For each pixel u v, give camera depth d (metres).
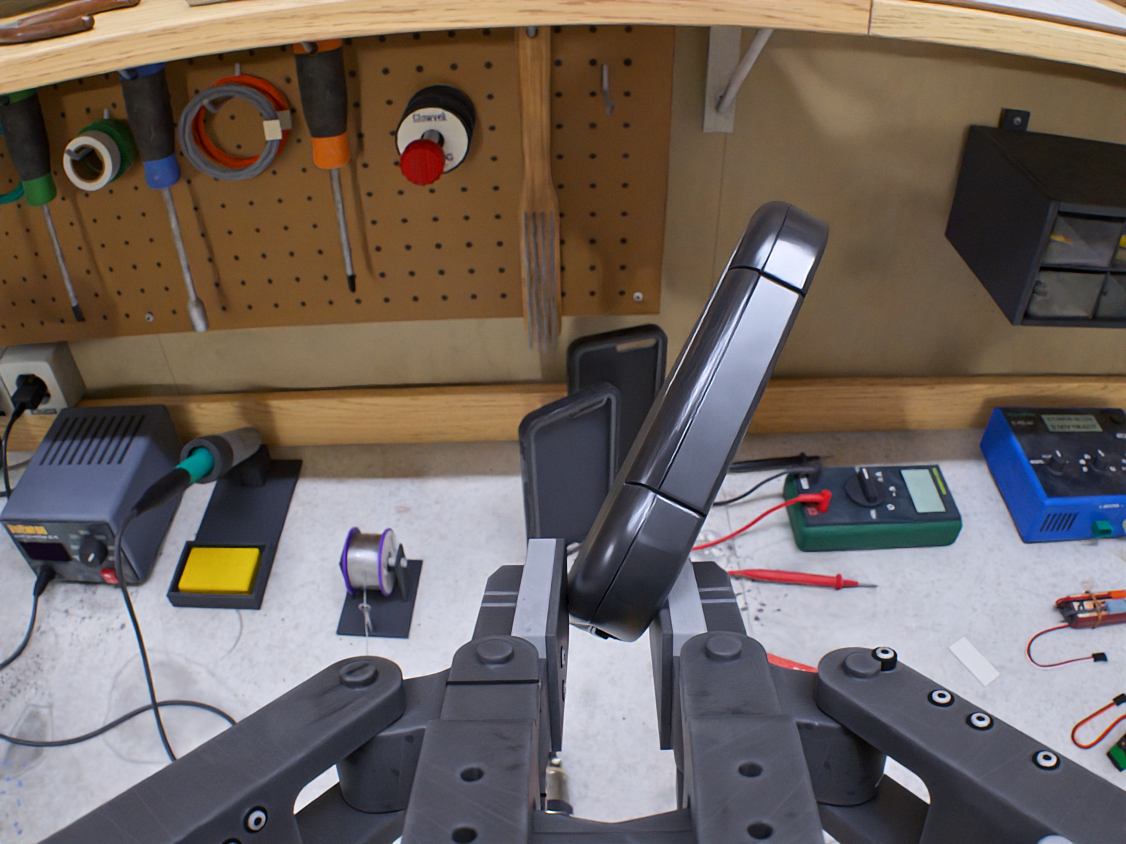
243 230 0.627
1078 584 0.649
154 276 0.649
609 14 0.333
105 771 0.522
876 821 0.099
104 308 0.667
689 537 0.121
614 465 0.655
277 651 0.614
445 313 0.690
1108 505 0.651
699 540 0.703
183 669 0.597
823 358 0.776
